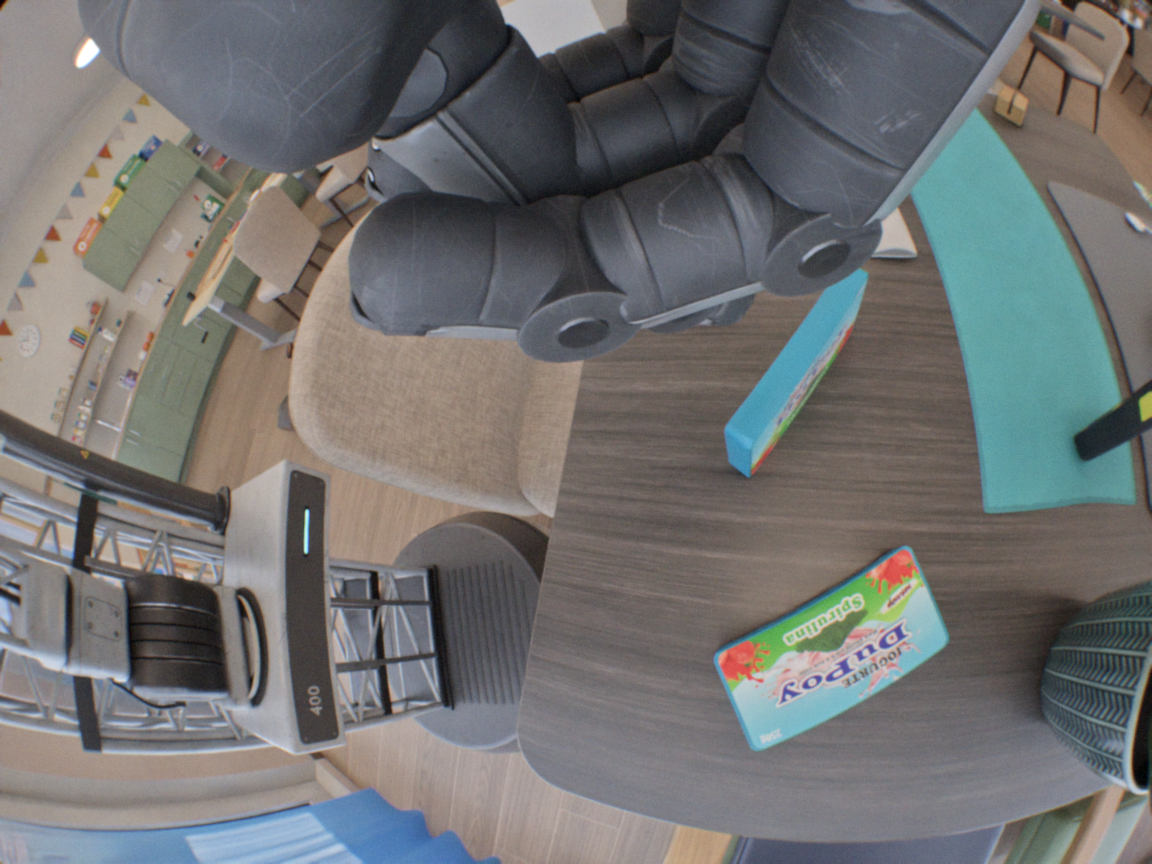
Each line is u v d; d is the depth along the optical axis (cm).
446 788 97.5
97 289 185.8
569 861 76.5
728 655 22.6
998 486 19.1
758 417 21.1
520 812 87.3
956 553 19.5
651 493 30.0
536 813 85.8
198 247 282.0
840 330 22.8
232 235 204.6
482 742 70.8
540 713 27.4
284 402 186.0
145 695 18.8
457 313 5.2
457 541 89.2
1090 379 15.8
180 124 213.1
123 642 19.0
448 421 57.8
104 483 27.4
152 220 213.8
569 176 6.4
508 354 68.7
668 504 29.3
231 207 282.8
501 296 5.2
